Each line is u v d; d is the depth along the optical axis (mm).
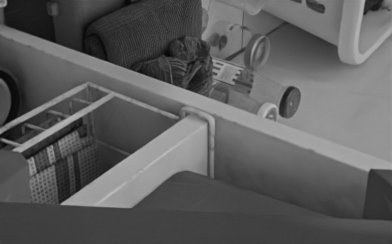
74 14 589
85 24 598
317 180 416
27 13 635
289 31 1213
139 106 479
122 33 577
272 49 1142
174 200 396
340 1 979
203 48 633
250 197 394
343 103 970
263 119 441
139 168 394
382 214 98
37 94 576
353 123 919
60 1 587
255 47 983
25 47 554
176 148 418
